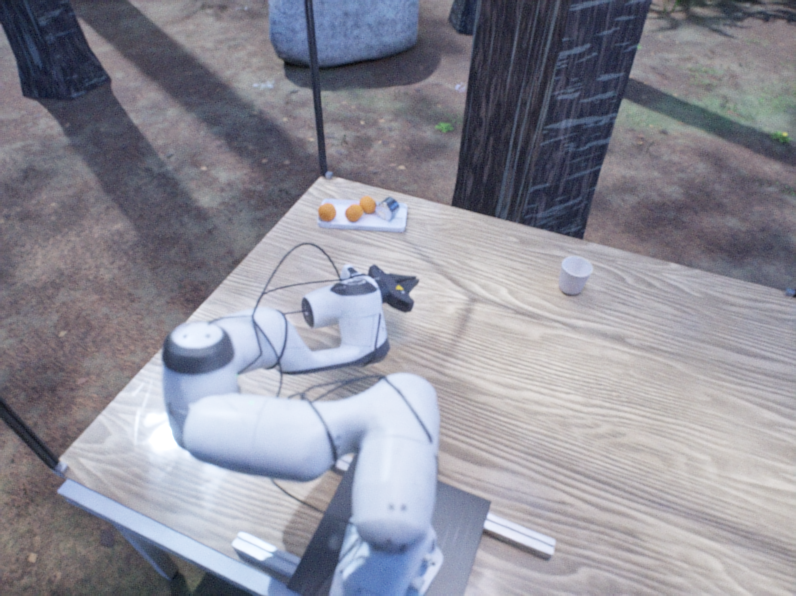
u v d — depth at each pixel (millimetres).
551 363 1334
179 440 812
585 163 1948
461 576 954
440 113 3794
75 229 2836
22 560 1689
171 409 787
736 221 2968
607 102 1797
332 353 1056
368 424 734
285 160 3336
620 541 1036
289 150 3419
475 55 1787
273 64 4333
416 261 1591
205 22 4962
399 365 1323
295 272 1551
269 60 4387
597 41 1610
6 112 3712
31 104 3799
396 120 3713
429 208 1775
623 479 1124
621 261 1605
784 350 1374
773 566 1008
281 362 963
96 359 2242
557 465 1144
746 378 1311
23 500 1822
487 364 1329
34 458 1929
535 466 1142
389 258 1599
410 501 661
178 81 4091
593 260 1606
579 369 1322
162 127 3599
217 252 2724
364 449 727
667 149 3495
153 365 1312
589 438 1190
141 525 1047
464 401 1253
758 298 1504
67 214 2924
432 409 768
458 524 1018
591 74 1684
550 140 1788
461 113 3798
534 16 1573
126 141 3466
